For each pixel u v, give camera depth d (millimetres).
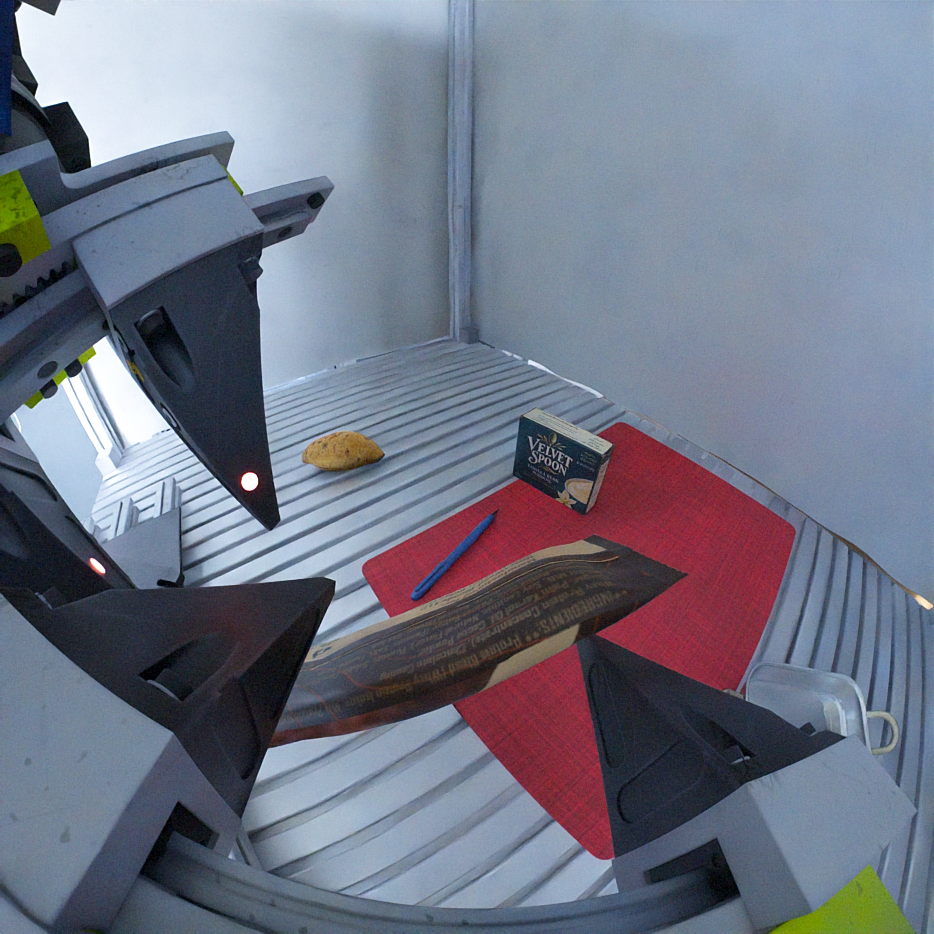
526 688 233
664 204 374
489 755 200
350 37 323
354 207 569
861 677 172
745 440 433
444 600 101
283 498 401
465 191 647
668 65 235
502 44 378
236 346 65
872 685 163
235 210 57
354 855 125
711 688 59
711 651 241
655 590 60
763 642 247
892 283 178
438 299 822
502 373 703
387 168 554
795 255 269
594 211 471
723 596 285
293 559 330
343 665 77
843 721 146
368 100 434
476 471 454
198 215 50
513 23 331
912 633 181
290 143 415
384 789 168
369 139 491
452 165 609
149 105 217
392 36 357
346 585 308
